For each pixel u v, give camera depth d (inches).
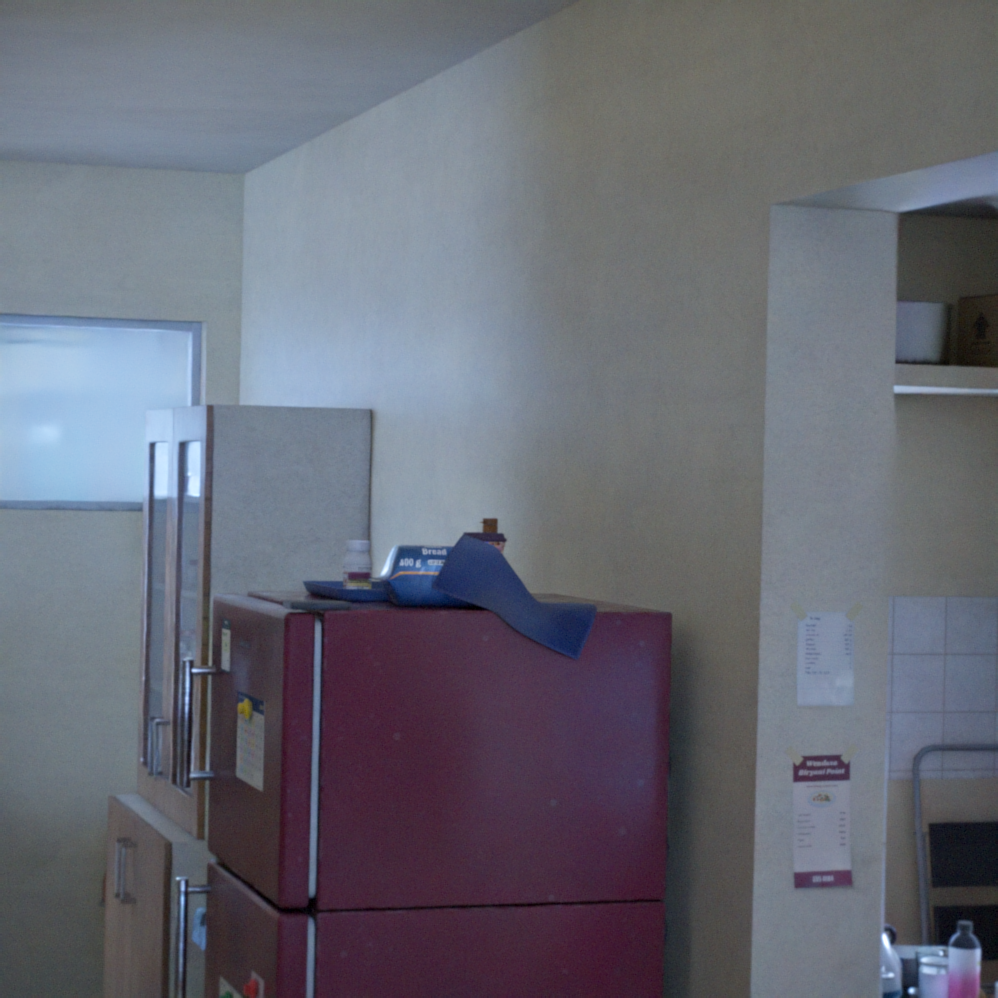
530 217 202.05
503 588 162.01
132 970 259.00
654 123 176.01
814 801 158.14
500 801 160.95
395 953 158.99
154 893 247.61
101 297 304.64
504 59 209.48
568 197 193.25
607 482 183.69
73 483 308.41
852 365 158.48
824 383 157.91
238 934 167.94
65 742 304.21
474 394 215.76
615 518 181.94
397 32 207.49
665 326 173.23
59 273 303.05
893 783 338.35
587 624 161.92
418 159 234.19
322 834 157.43
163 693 262.81
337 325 262.87
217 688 176.35
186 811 249.25
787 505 157.28
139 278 306.01
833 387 158.10
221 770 174.45
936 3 135.92
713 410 164.71
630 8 181.05
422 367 231.52
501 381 208.54
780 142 155.28
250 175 306.37
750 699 158.02
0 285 300.94
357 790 158.06
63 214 303.08
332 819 157.59
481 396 213.81
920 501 338.88
